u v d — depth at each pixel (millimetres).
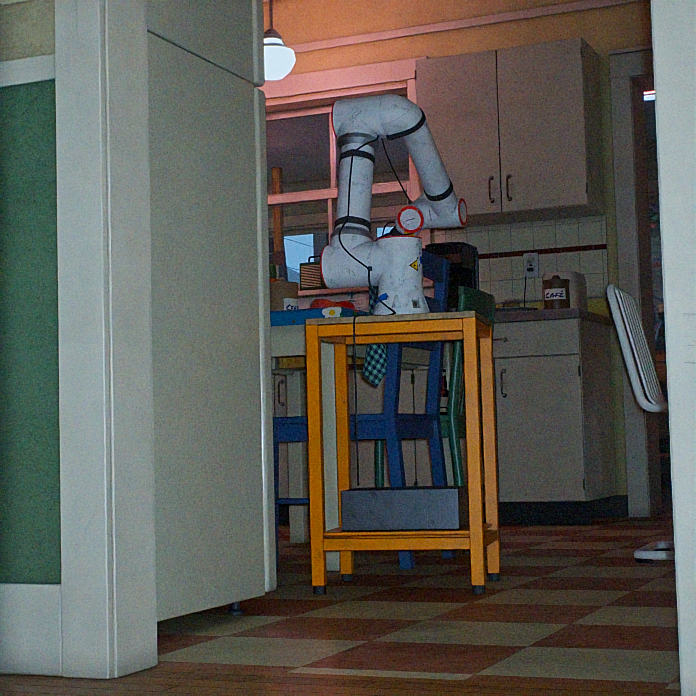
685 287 1900
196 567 2815
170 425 2750
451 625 2772
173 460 2754
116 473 2270
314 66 7089
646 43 6419
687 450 1886
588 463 5889
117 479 2272
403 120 3681
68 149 2314
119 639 2252
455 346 4572
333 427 4055
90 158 2296
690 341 1893
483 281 6659
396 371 4070
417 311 3514
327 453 4058
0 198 2385
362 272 3570
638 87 6585
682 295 1901
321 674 2224
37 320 2340
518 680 2119
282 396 6389
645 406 4038
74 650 2254
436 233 6767
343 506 3472
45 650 2280
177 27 2862
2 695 2110
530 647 2451
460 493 3445
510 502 6027
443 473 4390
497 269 6634
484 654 2386
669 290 1908
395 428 4061
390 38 6916
